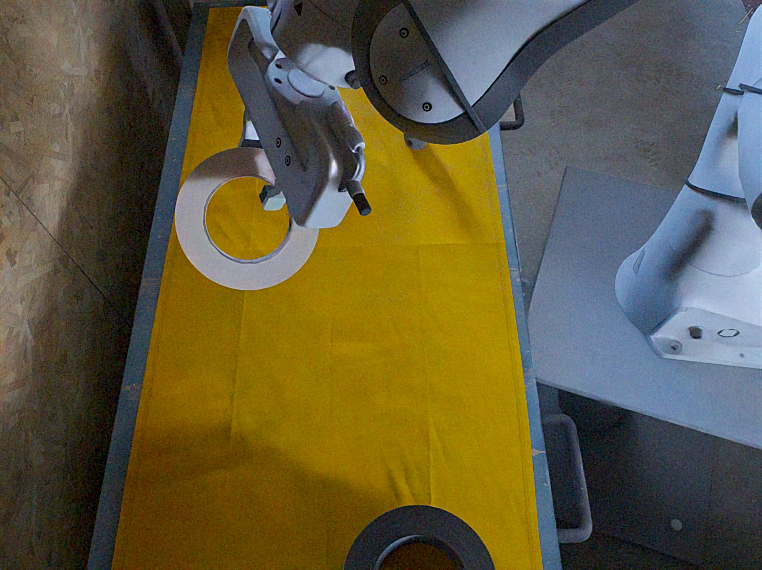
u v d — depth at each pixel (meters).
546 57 0.323
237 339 0.675
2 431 0.659
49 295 0.756
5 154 0.679
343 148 0.475
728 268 0.675
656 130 1.539
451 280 0.700
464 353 0.658
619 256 0.867
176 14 1.095
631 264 0.817
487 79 0.330
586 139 1.533
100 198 0.896
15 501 0.678
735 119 0.597
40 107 0.749
